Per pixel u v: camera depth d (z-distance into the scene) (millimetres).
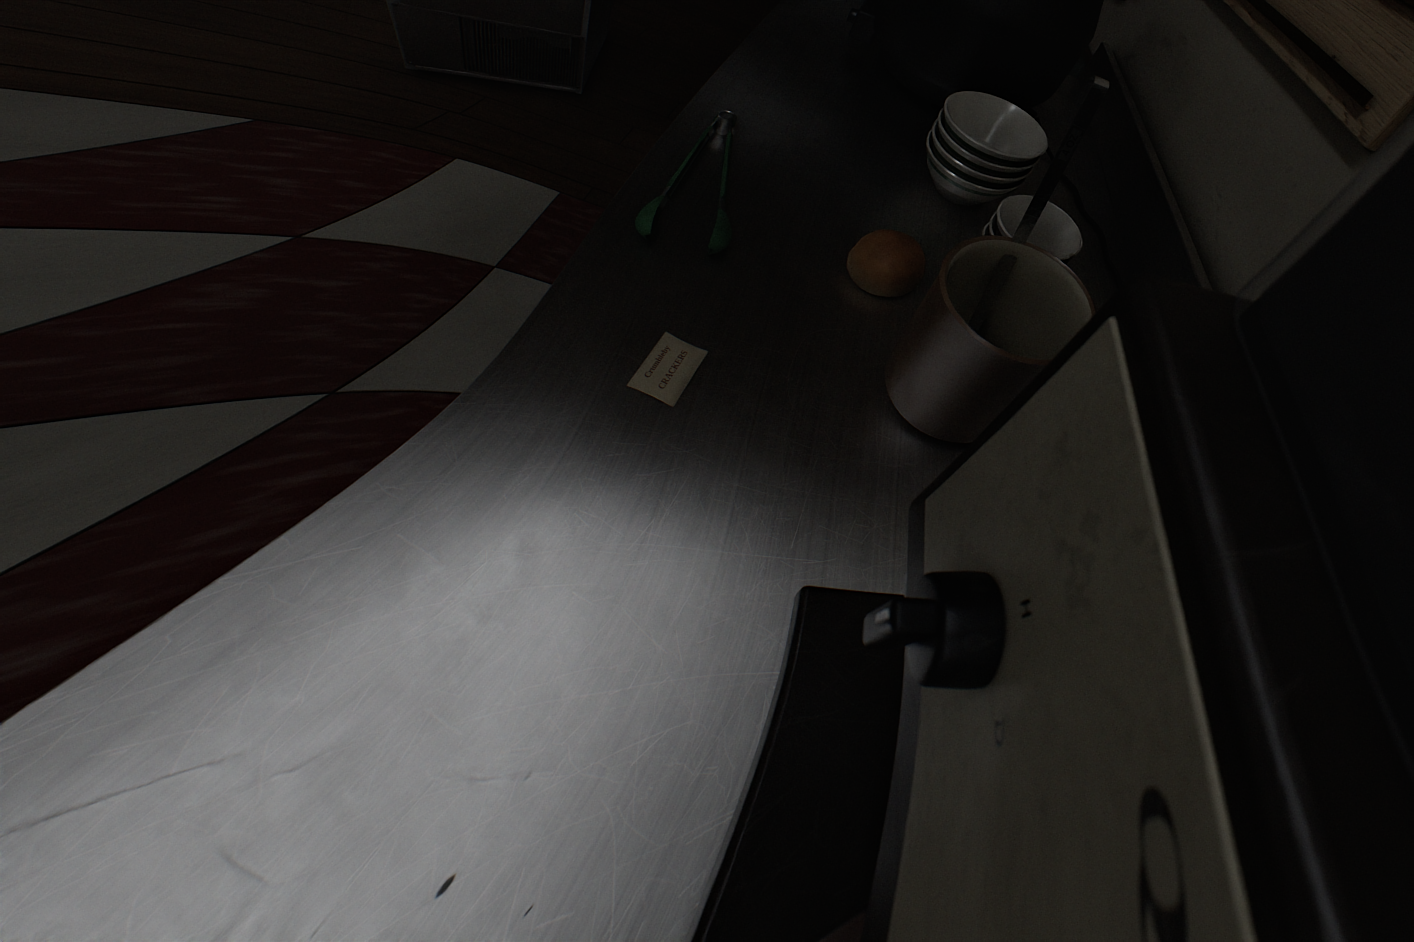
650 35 2025
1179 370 108
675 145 576
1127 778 66
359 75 1237
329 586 238
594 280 406
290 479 744
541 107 1468
